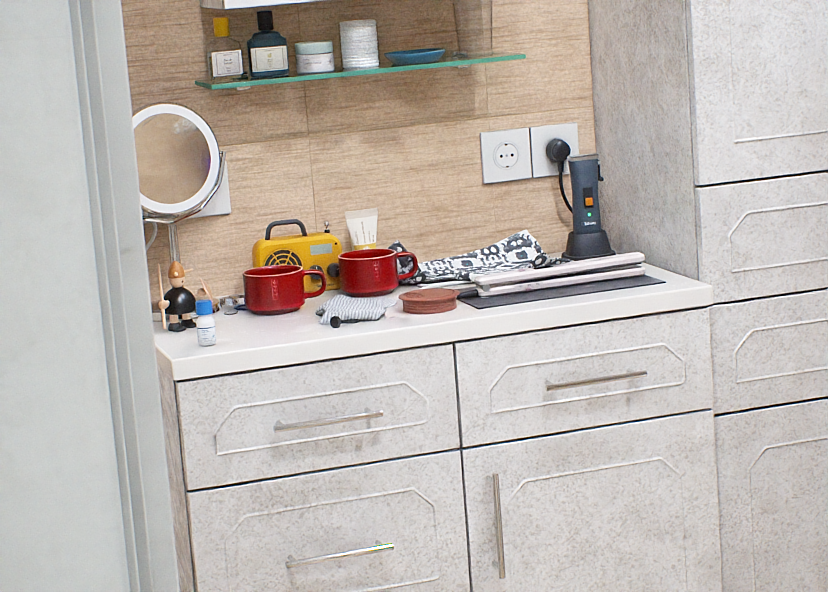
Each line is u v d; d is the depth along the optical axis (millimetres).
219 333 2868
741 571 3093
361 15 3165
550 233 3322
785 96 2991
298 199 3179
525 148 3277
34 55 884
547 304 2901
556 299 2932
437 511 2876
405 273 3100
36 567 919
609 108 3246
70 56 889
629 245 3239
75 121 894
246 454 2773
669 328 2946
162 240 3121
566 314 2887
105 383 917
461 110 3241
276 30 3126
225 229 3149
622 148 3217
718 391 3033
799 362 3069
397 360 2821
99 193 949
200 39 3091
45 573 921
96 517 924
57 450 914
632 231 3221
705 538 3019
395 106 3205
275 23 3123
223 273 3159
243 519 2785
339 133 3184
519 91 3267
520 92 3268
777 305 3042
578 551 2956
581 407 2921
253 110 3134
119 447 935
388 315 2907
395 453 2842
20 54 882
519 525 2920
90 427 917
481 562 2910
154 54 3072
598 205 3200
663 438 2971
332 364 2792
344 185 3199
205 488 2776
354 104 3183
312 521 2819
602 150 3295
